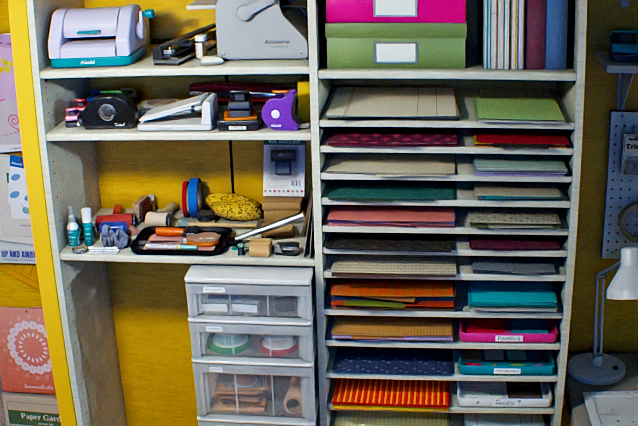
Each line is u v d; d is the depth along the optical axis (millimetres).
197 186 2687
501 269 2373
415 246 2384
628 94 2547
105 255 2483
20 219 2842
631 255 2342
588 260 2716
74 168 2600
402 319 2543
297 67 2264
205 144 2731
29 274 2927
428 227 2359
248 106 2336
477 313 2418
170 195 2793
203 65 2311
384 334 2465
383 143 2297
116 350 2971
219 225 2628
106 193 2814
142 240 2562
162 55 2323
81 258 2492
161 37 2642
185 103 2361
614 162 2591
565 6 2181
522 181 2293
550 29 2202
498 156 2372
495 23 2205
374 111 2308
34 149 2405
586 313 2770
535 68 2232
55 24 2351
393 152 2306
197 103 2337
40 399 3050
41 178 2430
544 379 2459
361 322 2533
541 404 2485
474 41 2551
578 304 2764
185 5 2605
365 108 2338
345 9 2237
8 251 2893
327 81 2475
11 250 2891
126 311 2936
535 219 2334
